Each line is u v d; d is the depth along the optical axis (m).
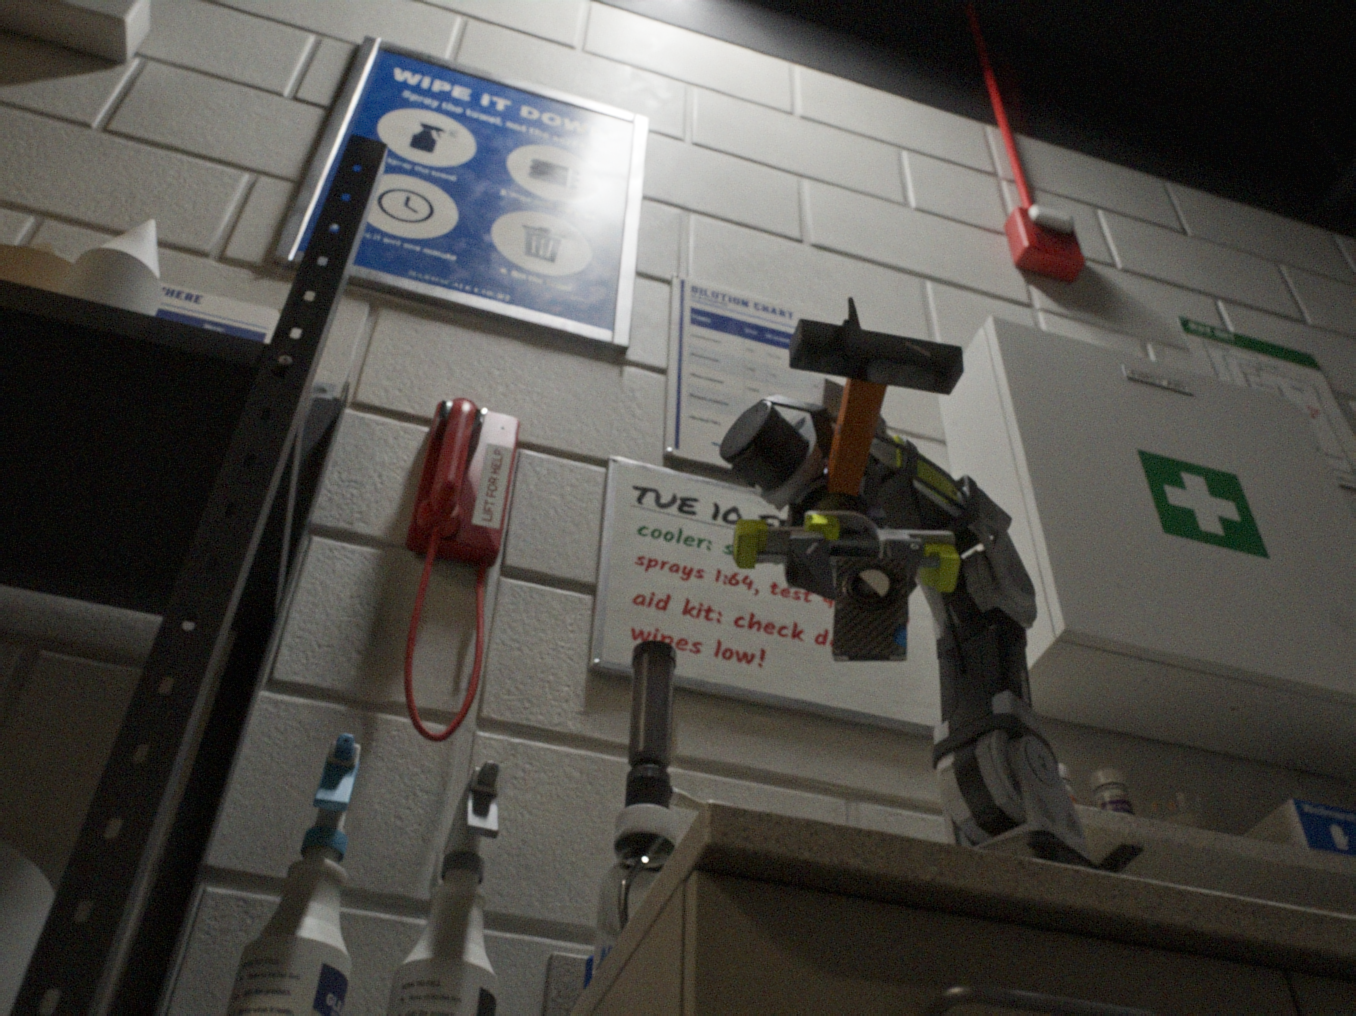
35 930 0.816
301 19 2.004
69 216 1.550
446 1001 0.952
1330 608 1.531
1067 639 1.374
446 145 1.877
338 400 1.487
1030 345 1.717
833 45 2.538
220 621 0.819
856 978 0.716
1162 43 2.906
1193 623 1.434
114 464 1.062
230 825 1.109
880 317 1.945
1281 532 1.606
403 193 1.767
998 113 2.522
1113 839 1.250
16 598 1.190
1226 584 1.500
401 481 1.430
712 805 0.733
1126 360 1.767
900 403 1.816
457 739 1.235
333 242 1.102
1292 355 2.258
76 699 1.142
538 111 2.017
